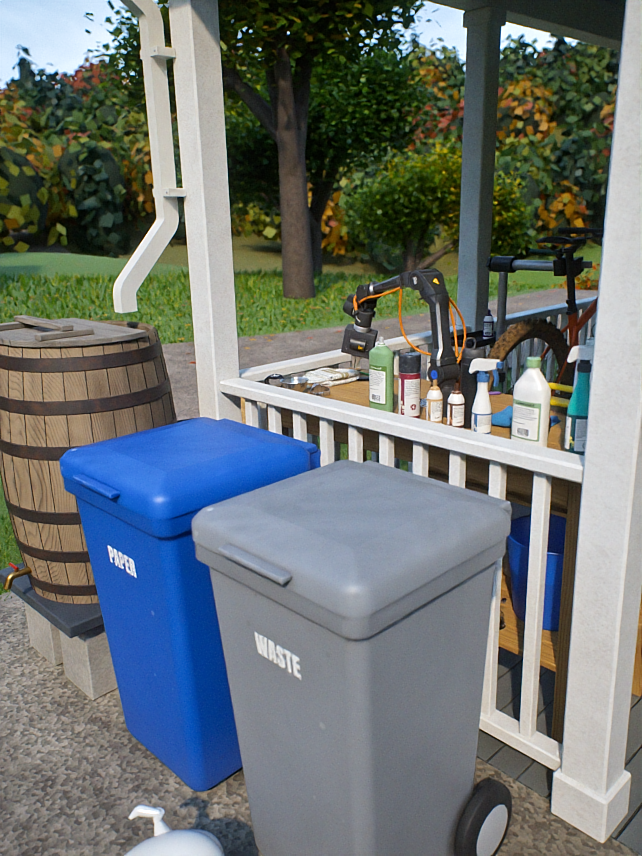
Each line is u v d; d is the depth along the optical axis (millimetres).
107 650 2320
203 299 2459
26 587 2408
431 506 1461
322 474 1655
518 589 2173
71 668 2389
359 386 2618
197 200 2367
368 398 2450
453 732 1548
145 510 1611
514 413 1900
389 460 2075
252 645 1485
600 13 3766
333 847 1481
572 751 1786
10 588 2288
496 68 3271
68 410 2094
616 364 1500
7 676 2460
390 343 3153
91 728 2202
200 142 2304
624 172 1411
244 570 1394
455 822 1652
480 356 2033
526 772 1992
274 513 1445
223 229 2423
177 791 1956
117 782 1993
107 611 1988
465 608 1463
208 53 2267
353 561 1253
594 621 1665
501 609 2265
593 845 1772
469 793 1669
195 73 2249
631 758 2048
